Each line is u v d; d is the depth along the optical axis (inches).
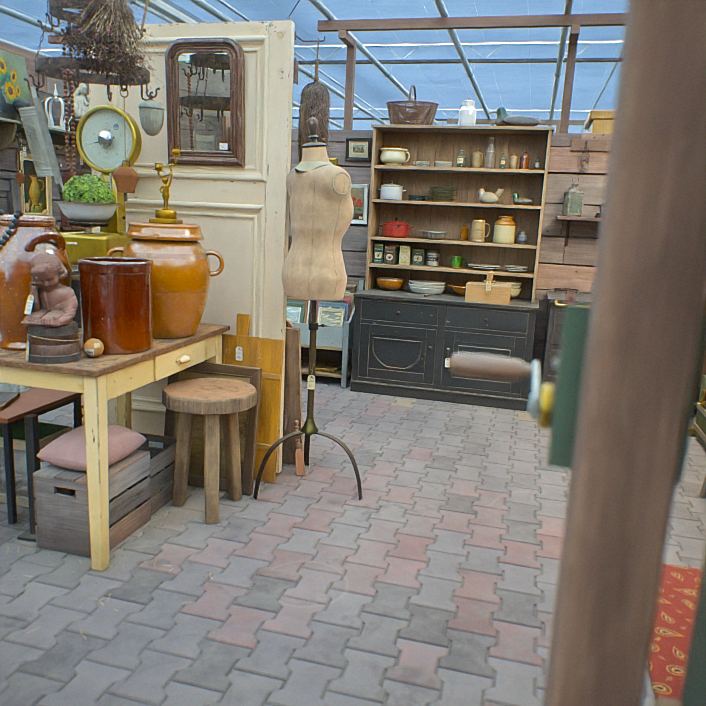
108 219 117.43
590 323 21.53
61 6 95.70
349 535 109.49
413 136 199.32
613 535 20.65
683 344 19.15
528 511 121.76
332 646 81.31
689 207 18.48
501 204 196.38
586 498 20.66
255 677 75.23
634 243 19.00
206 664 76.98
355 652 80.38
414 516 117.63
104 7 90.64
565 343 22.65
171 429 126.37
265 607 88.58
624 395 19.82
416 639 83.44
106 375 91.62
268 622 85.37
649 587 20.65
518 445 157.51
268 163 121.74
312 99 121.80
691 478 141.86
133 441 105.24
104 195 114.43
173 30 121.82
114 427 104.75
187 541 104.96
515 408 186.68
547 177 192.73
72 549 99.25
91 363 92.38
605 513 20.59
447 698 73.46
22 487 116.75
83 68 95.29
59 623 83.20
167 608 87.36
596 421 20.16
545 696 24.25
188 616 85.85
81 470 98.45
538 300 199.57
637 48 18.11
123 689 72.39
